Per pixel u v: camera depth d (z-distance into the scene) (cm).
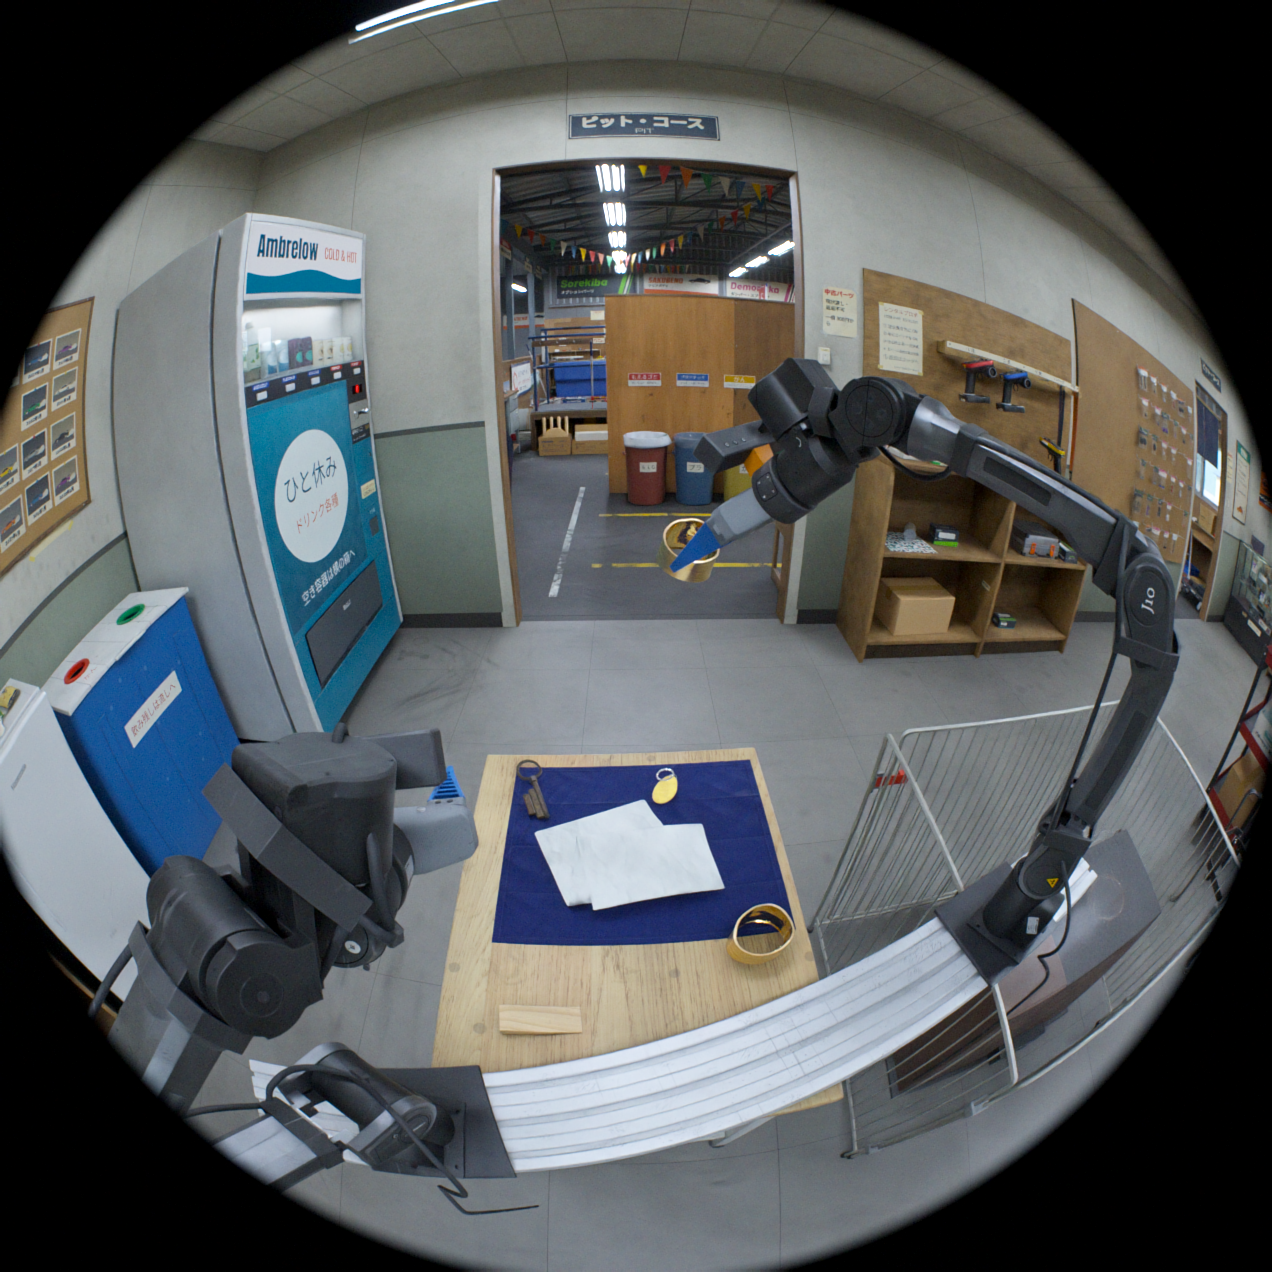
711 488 406.5
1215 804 85.5
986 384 189.5
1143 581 24.5
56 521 85.0
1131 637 26.5
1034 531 201.5
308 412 149.5
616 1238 43.2
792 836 145.6
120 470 115.5
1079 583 202.4
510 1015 44.6
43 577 81.2
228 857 127.9
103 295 70.8
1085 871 46.9
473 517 227.8
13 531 60.0
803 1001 42.5
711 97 132.3
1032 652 222.7
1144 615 25.0
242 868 18.8
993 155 117.7
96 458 102.9
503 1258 33.3
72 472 89.5
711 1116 32.6
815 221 163.1
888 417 37.9
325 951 20.6
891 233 161.3
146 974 10.2
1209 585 232.4
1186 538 212.3
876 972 44.5
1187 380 150.9
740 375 391.6
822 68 100.5
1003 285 163.9
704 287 1079.5
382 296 179.1
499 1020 44.9
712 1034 40.4
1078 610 245.0
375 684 213.3
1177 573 226.8
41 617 81.0
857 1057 35.4
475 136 142.7
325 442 163.7
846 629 236.4
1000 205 138.5
